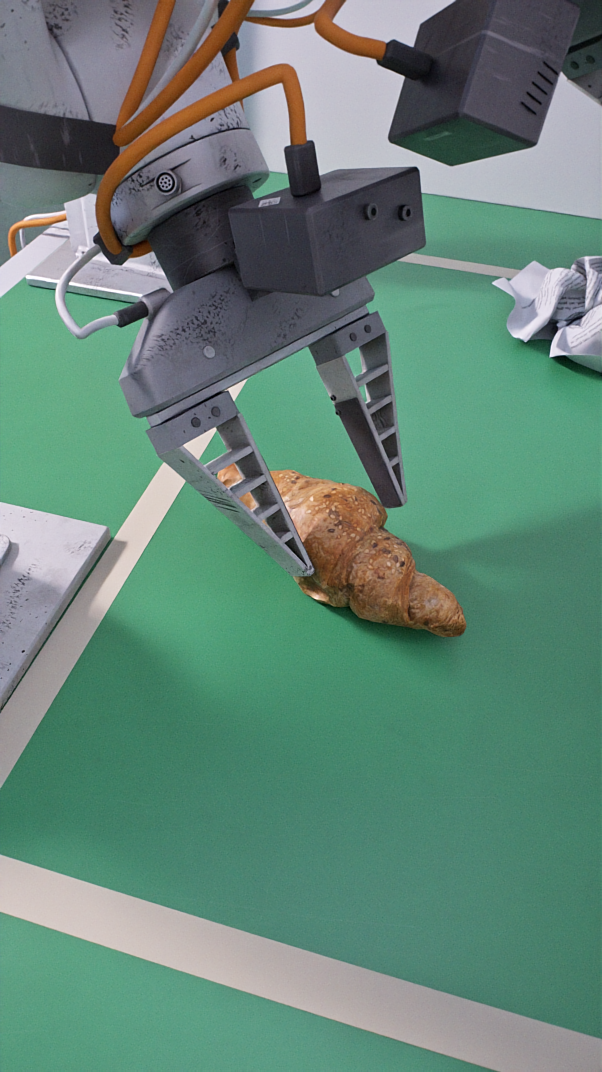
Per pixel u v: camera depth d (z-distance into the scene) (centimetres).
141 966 28.7
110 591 41.6
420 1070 26.6
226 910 30.2
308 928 29.9
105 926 29.6
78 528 43.7
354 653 39.4
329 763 34.9
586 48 33.5
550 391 57.1
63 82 30.3
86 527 43.7
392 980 28.6
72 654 38.6
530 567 44.2
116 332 60.6
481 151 29.0
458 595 42.4
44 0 31.6
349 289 39.9
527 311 63.8
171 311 34.2
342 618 41.0
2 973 28.3
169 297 35.0
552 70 25.9
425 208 80.7
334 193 29.3
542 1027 27.7
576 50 34.2
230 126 33.9
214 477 35.6
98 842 31.9
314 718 36.6
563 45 25.8
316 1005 27.9
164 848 31.9
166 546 44.2
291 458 50.3
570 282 60.0
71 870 31.1
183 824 32.6
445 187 82.7
